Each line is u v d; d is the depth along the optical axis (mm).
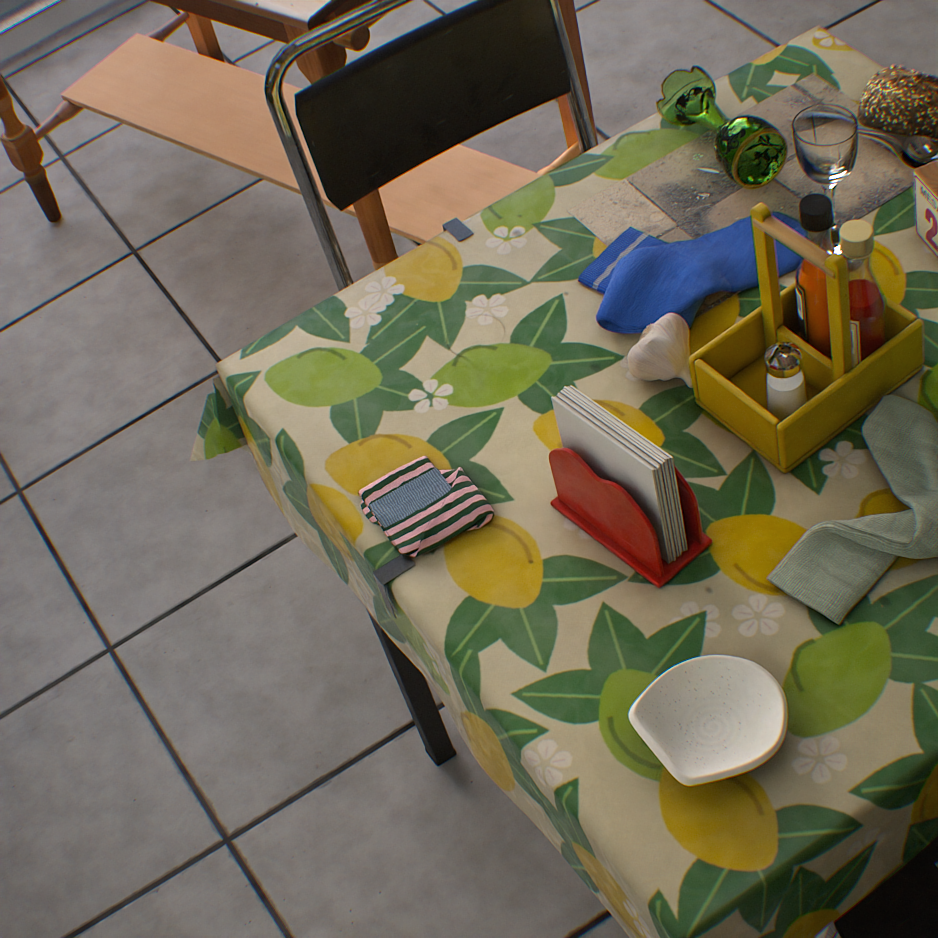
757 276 1649
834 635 1375
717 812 1292
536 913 2083
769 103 1830
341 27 1946
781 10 3191
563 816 1353
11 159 3082
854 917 1518
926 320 1579
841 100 1811
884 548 1393
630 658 1402
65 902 2217
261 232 3046
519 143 3067
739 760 1293
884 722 1313
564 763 1349
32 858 2273
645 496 1400
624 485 1421
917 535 1380
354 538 1546
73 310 3015
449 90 2043
